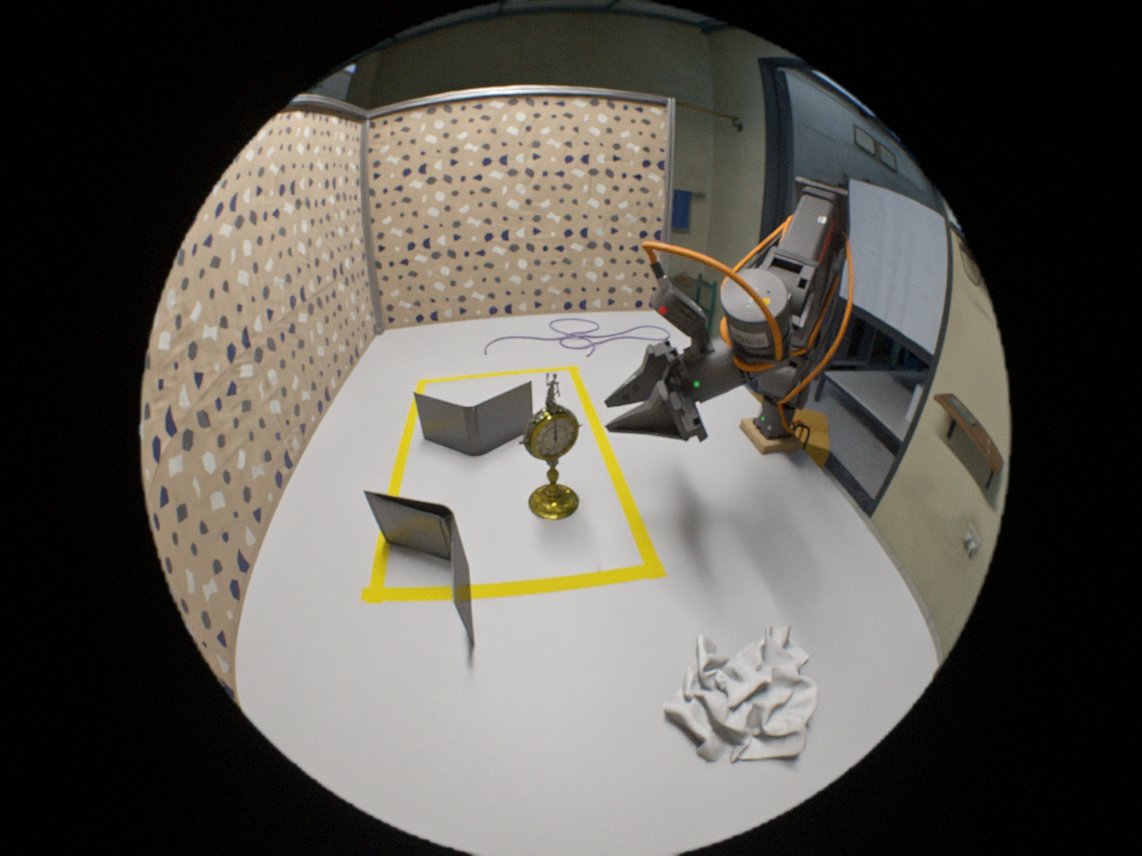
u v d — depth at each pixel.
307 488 0.509
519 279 1.056
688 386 0.400
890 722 0.185
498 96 0.739
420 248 0.949
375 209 0.854
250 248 0.372
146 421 0.163
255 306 0.419
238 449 0.383
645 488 0.534
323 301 0.669
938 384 0.998
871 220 1.443
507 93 0.727
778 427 0.583
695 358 0.377
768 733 0.228
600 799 0.212
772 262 0.378
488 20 1.326
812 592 0.378
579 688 0.308
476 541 0.453
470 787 0.215
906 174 2.229
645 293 1.141
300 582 0.373
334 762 0.194
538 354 0.890
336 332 0.745
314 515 0.466
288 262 0.504
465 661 0.326
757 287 0.309
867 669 0.275
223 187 0.220
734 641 0.341
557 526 0.477
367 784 0.186
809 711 0.235
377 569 0.406
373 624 0.346
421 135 0.763
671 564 0.428
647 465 0.574
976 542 0.708
